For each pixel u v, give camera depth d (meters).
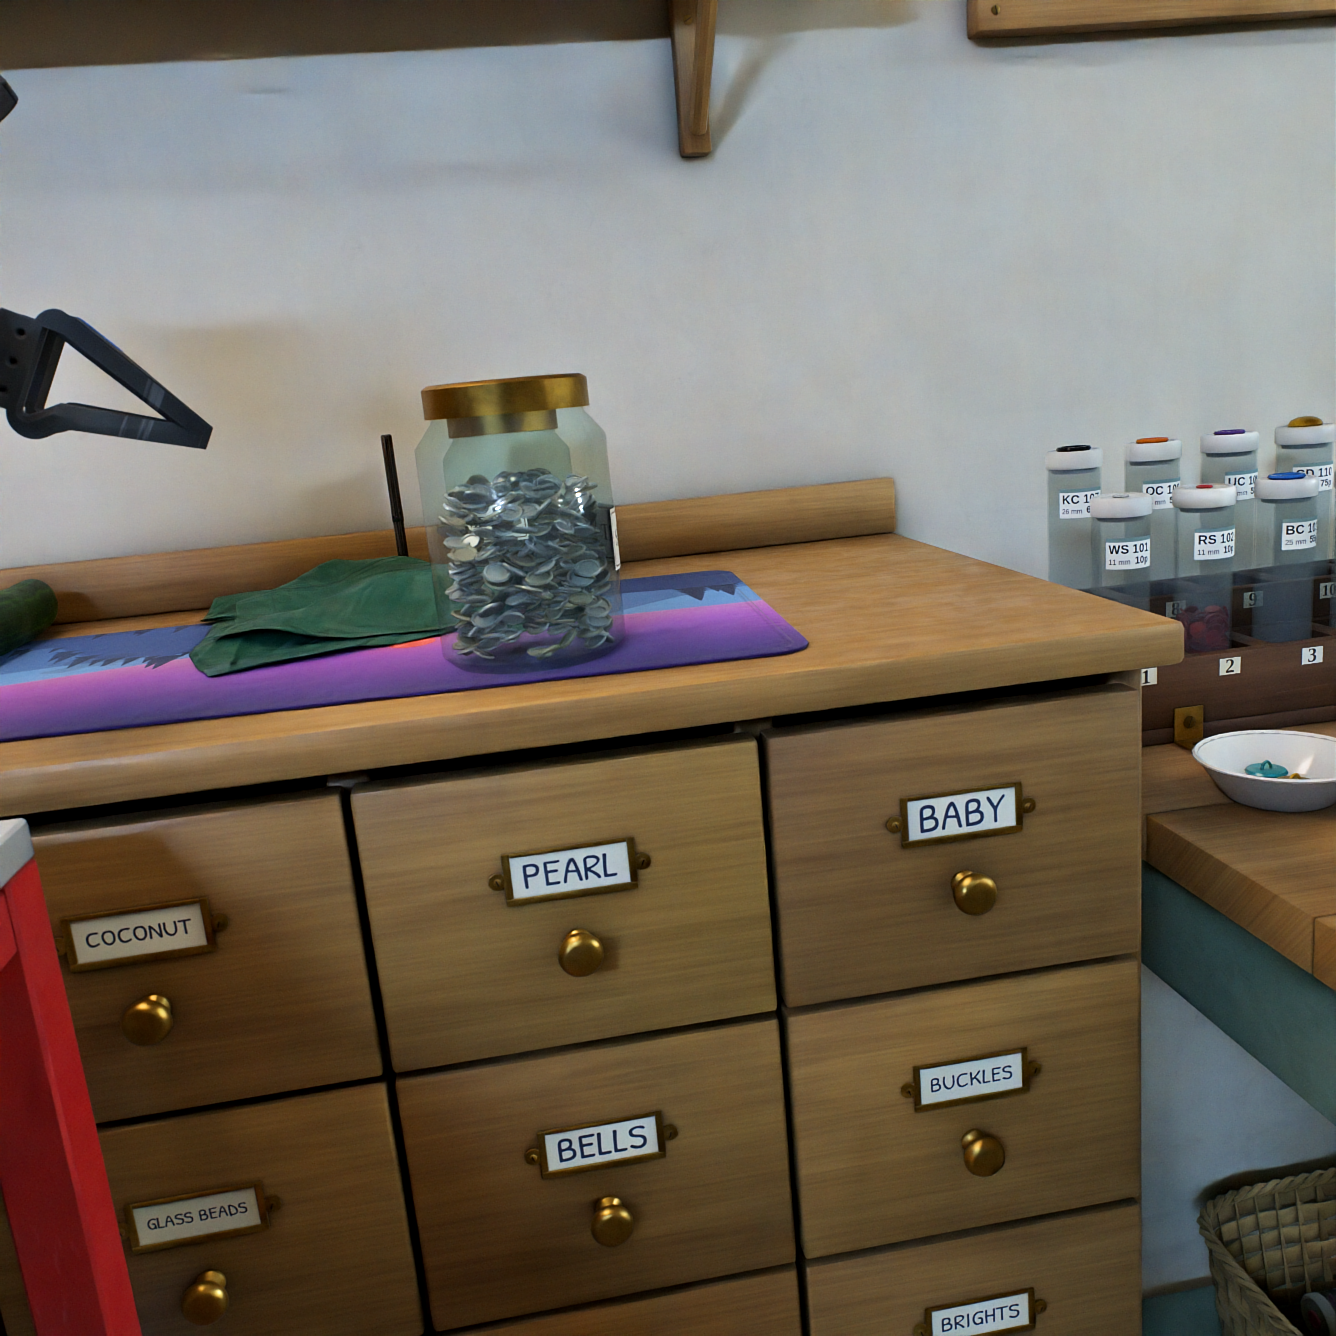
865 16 0.892
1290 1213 1.107
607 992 0.563
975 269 0.946
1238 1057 1.152
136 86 0.827
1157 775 0.786
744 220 0.910
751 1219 0.602
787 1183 0.601
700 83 0.831
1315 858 0.642
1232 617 0.907
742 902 0.564
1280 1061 0.686
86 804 0.504
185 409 0.518
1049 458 0.890
